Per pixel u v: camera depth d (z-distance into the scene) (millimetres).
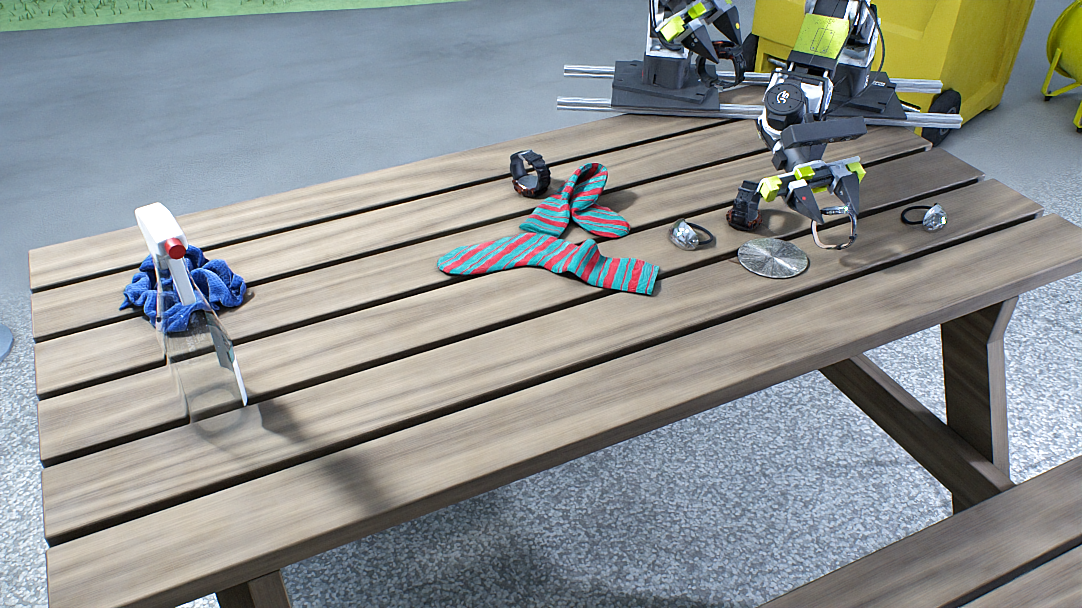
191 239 1390
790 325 1215
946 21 2856
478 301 1261
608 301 1259
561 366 1154
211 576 912
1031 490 1370
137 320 1233
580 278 1303
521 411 1089
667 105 1688
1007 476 1481
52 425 1076
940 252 1349
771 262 1324
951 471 1501
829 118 1681
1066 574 1252
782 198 1330
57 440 1057
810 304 1251
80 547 936
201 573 910
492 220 1435
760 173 1538
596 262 1312
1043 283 1329
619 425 1073
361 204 1467
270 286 1292
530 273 1313
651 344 1204
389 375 1142
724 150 1603
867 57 1643
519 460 1029
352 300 1265
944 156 1581
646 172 1543
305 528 954
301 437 1058
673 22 1311
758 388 1155
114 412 1093
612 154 1594
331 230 1407
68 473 1016
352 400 1106
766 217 1428
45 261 1345
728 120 1703
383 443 1049
